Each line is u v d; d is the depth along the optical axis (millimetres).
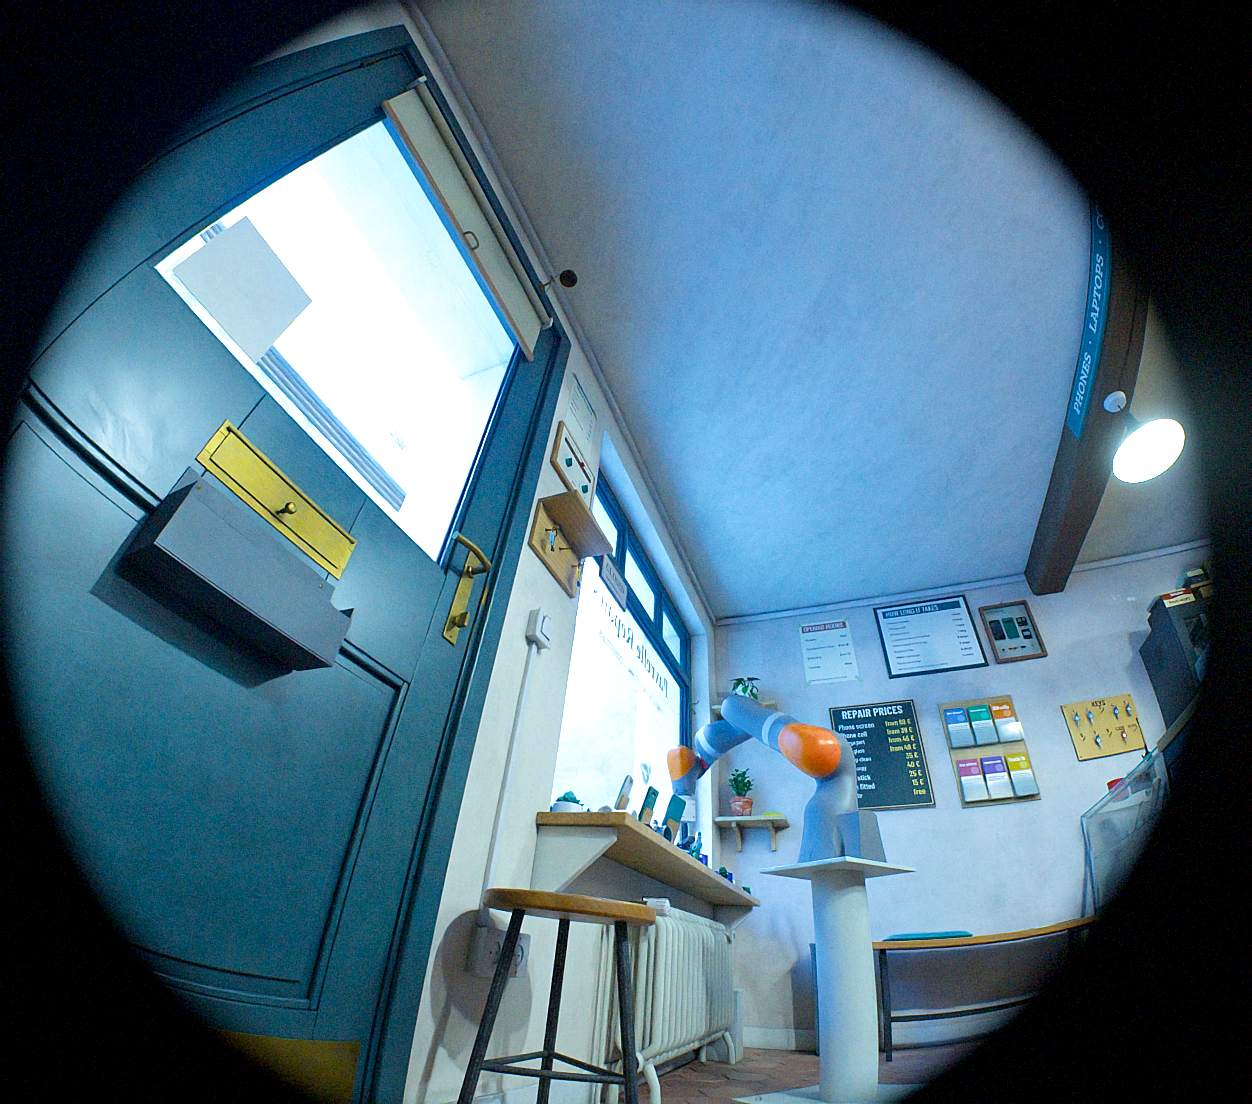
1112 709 2319
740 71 1347
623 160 1580
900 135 1415
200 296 668
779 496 2671
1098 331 1649
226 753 608
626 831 1172
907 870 1428
